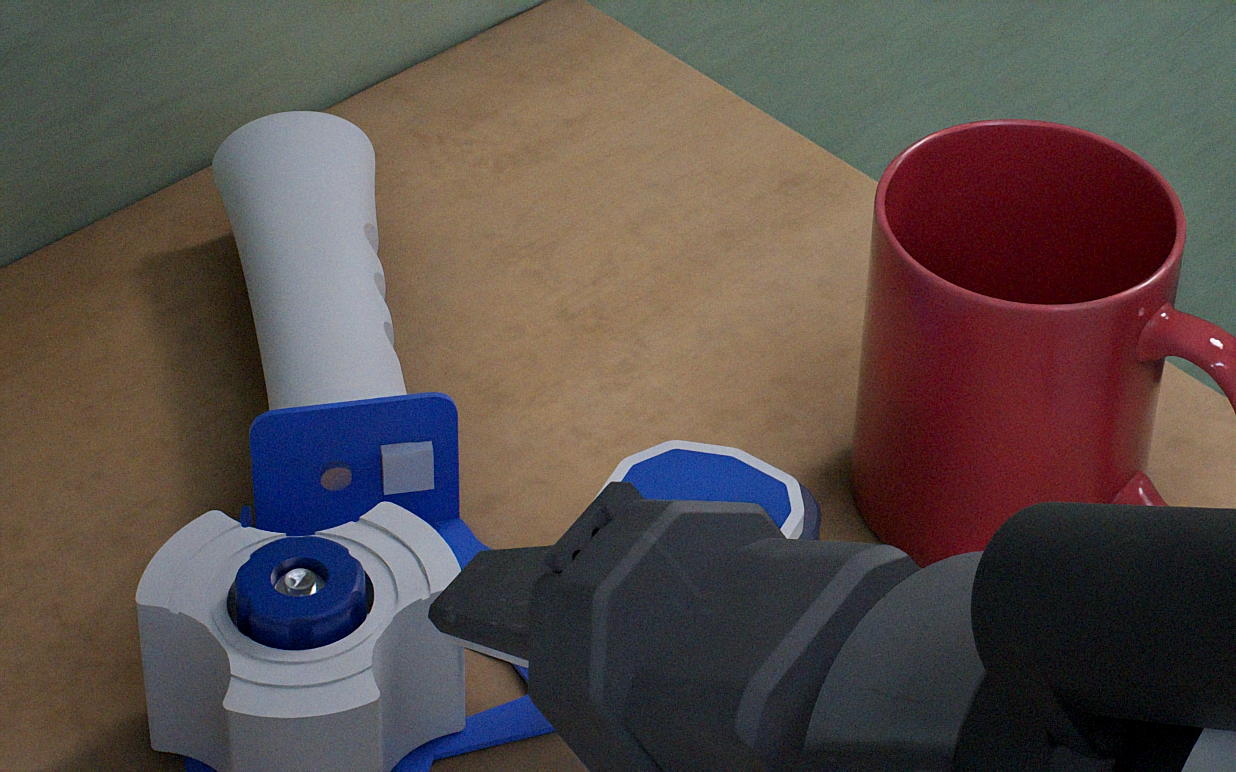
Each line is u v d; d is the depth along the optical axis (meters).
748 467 0.766
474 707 0.776
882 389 0.807
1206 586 0.461
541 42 1.006
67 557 0.805
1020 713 0.503
